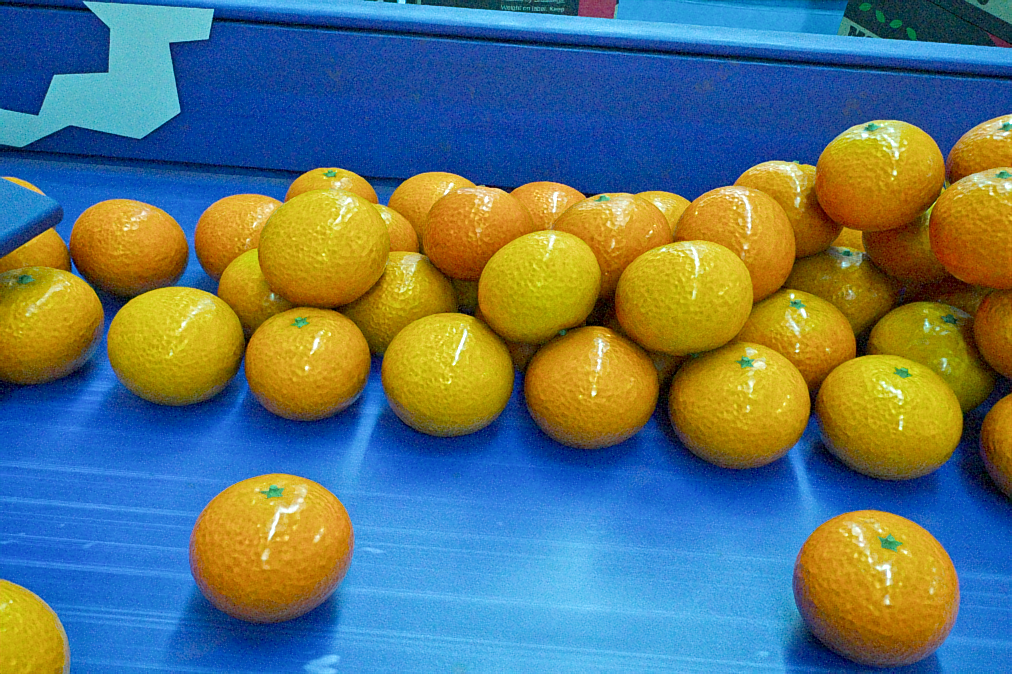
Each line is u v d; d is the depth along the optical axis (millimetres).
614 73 639
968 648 361
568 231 467
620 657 349
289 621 354
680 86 641
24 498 400
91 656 336
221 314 446
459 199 469
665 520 410
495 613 362
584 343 432
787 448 425
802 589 346
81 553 376
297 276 441
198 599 360
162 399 439
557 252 423
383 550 386
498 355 433
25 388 462
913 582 330
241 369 485
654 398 435
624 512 413
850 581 333
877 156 456
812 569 343
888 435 414
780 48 625
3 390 460
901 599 328
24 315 437
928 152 457
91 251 503
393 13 632
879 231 499
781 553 398
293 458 430
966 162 471
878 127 471
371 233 450
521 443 449
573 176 674
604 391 419
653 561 390
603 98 647
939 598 331
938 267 491
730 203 473
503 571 381
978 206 416
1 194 442
